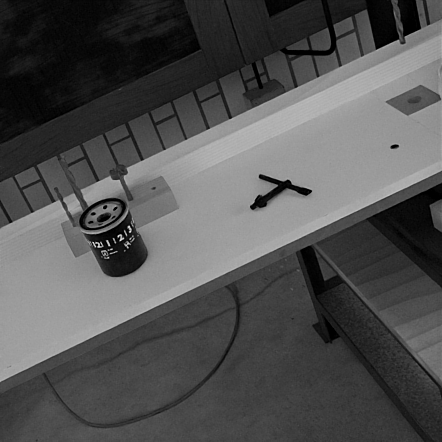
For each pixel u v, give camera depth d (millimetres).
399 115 1078
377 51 1178
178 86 1525
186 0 1450
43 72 1455
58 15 1413
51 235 1145
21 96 1466
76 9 1416
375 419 1470
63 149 1528
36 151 1516
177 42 1491
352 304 1581
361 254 1268
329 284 1637
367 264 1244
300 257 1558
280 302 1829
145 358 1845
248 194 1058
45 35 1424
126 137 1999
